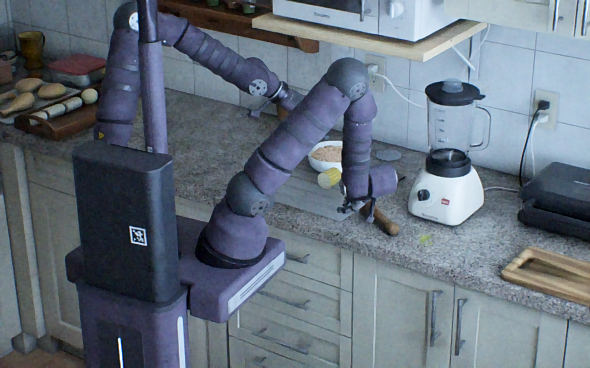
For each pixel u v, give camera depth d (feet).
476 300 9.371
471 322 9.486
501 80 10.626
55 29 13.984
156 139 8.267
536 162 10.732
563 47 10.142
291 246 10.402
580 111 10.276
